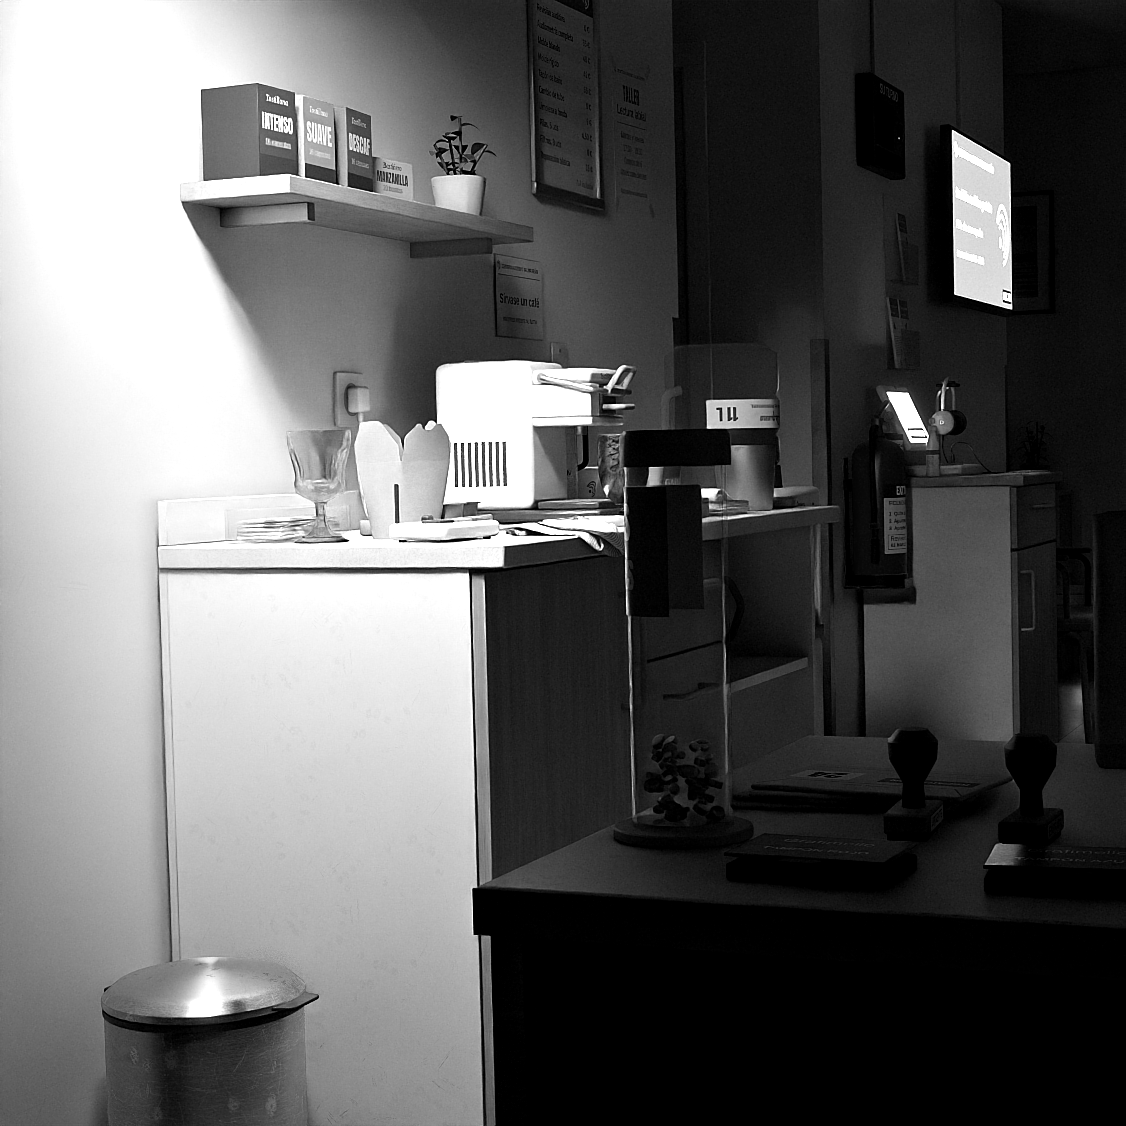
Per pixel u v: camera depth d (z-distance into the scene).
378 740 2.706
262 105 2.859
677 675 3.276
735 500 3.606
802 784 1.547
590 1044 1.401
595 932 1.257
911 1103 1.457
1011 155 9.447
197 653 2.803
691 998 1.581
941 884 1.260
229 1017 2.536
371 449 2.860
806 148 5.752
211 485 2.963
